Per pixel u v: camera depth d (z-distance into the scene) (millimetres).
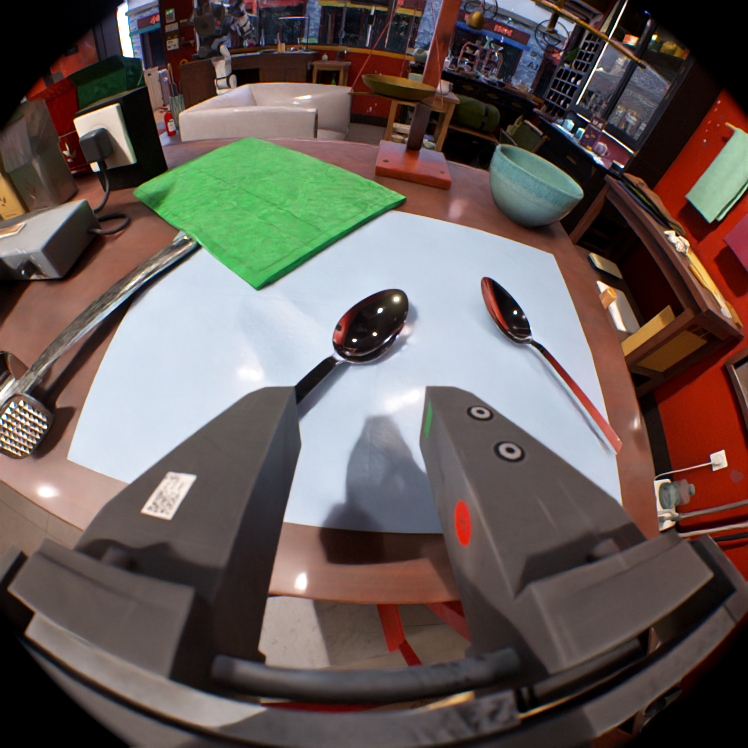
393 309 199
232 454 61
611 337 255
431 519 151
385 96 235
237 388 168
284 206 246
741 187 513
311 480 151
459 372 199
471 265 257
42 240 140
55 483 112
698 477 862
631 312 1314
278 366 179
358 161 335
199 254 214
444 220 290
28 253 136
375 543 142
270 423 73
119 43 1218
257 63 1667
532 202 270
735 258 691
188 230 209
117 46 1226
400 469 162
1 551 436
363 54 1887
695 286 673
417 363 196
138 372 159
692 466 915
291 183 271
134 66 174
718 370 836
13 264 141
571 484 53
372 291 219
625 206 1017
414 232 267
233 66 1648
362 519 145
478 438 70
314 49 1818
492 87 1731
